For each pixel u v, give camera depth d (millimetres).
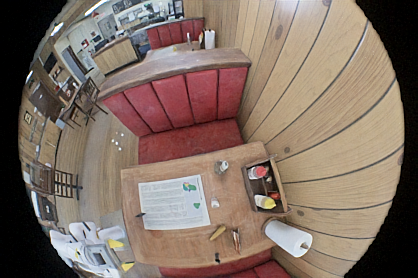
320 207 268
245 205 557
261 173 469
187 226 503
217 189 601
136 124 873
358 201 97
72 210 783
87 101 1382
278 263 441
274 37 367
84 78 2227
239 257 408
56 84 1188
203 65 594
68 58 1116
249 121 906
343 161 193
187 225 505
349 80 133
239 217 527
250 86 752
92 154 1382
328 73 200
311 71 265
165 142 1034
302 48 259
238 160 674
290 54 328
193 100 818
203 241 464
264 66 528
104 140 1511
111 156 1394
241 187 604
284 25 277
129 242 407
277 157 595
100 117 1737
